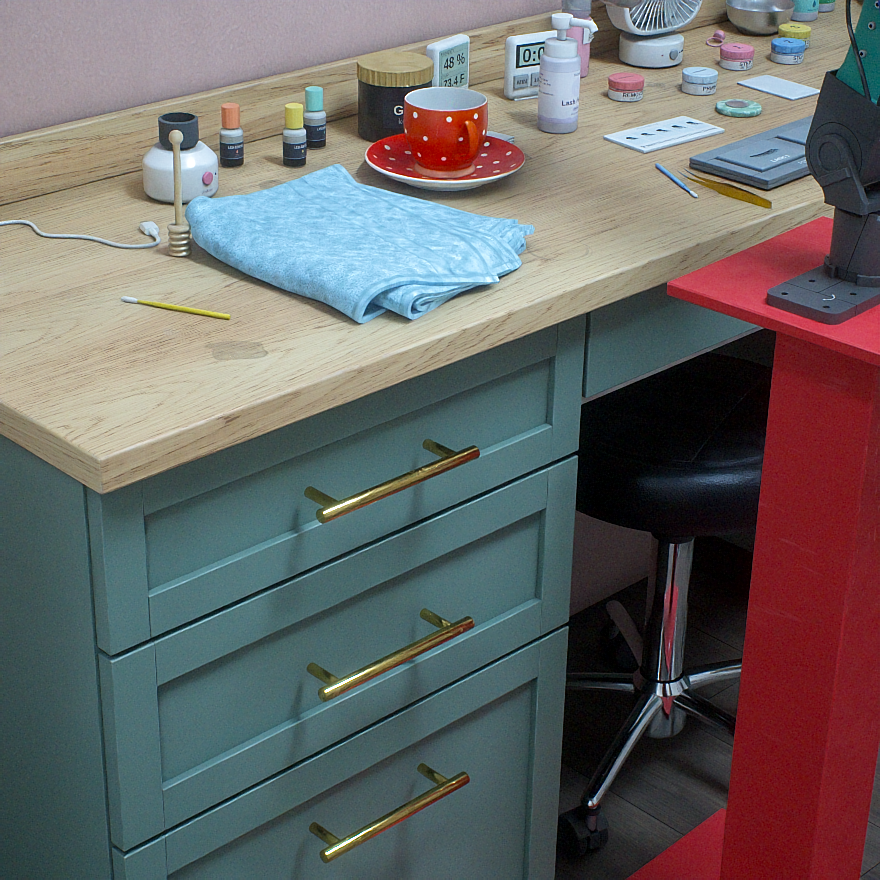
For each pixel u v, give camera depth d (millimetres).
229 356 1503
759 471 2051
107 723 1482
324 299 1586
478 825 1870
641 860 2221
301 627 1595
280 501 1528
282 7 1973
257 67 1976
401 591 1669
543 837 1943
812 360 1642
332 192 1754
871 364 1601
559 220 1792
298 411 1465
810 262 1682
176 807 1552
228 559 1504
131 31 1854
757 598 1769
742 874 1896
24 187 1810
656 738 2350
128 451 1360
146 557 1448
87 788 1533
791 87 2188
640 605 2724
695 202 1843
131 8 1845
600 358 1741
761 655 1788
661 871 2183
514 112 2093
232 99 1947
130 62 1865
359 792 1723
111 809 1520
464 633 1750
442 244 1640
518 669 1816
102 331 1542
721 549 2769
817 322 1562
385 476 1605
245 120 1968
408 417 1600
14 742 1607
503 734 1848
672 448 2080
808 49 2347
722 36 2360
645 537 2759
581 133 2030
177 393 1441
